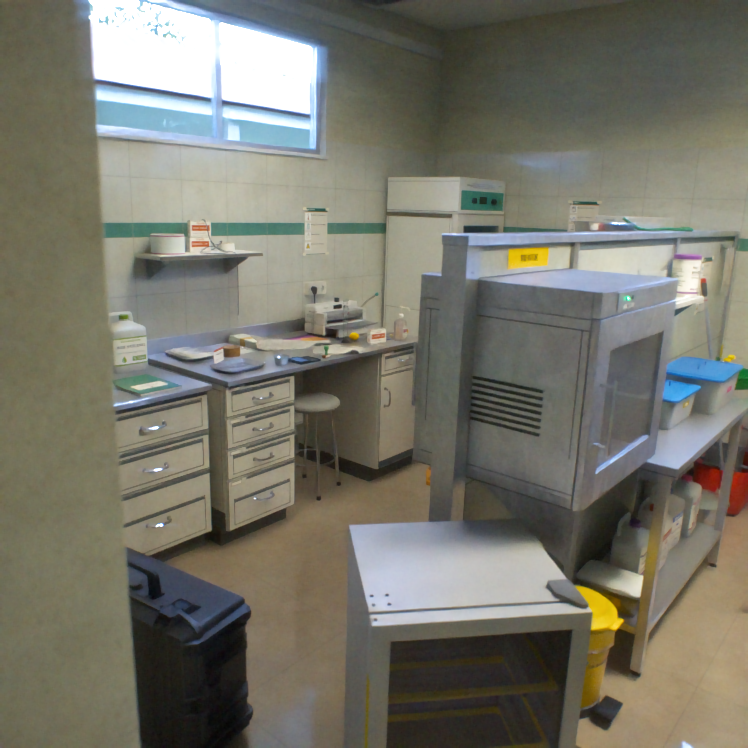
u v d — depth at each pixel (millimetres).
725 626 2831
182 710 1933
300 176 4224
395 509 3862
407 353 4193
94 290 630
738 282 4034
